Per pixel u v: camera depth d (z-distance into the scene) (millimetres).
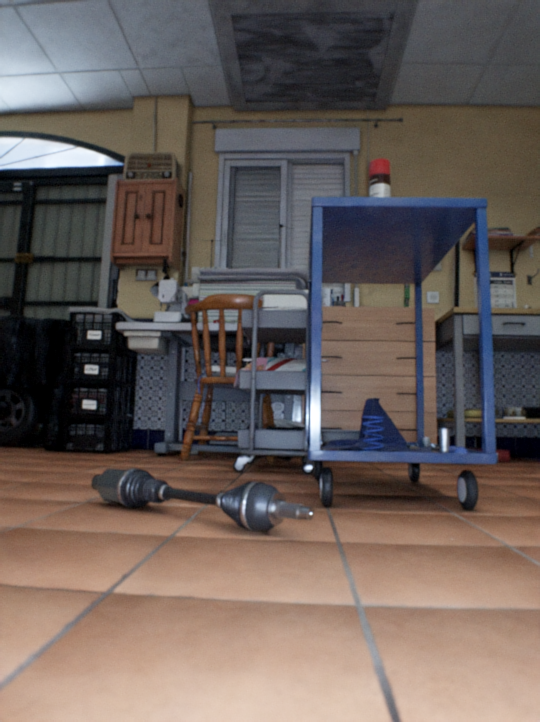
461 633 482
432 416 2945
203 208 3633
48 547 765
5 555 709
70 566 672
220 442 2699
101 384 3079
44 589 576
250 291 2914
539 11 2722
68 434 2879
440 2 2706
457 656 432
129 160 3366
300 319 2082
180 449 2737
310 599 575
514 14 2757
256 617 517
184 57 3213
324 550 802
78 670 391
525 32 2887
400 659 427
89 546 782
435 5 2729
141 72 3371
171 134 3578
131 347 2804
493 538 899
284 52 3089
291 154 3638
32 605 524
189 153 3679
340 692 371
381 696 366
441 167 3570
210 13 2841
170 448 2741
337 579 652
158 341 2805
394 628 494
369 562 735
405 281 1906
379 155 3610
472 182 3541
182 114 3595
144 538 850
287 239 3579
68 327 3038
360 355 3020
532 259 3440
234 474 1917
